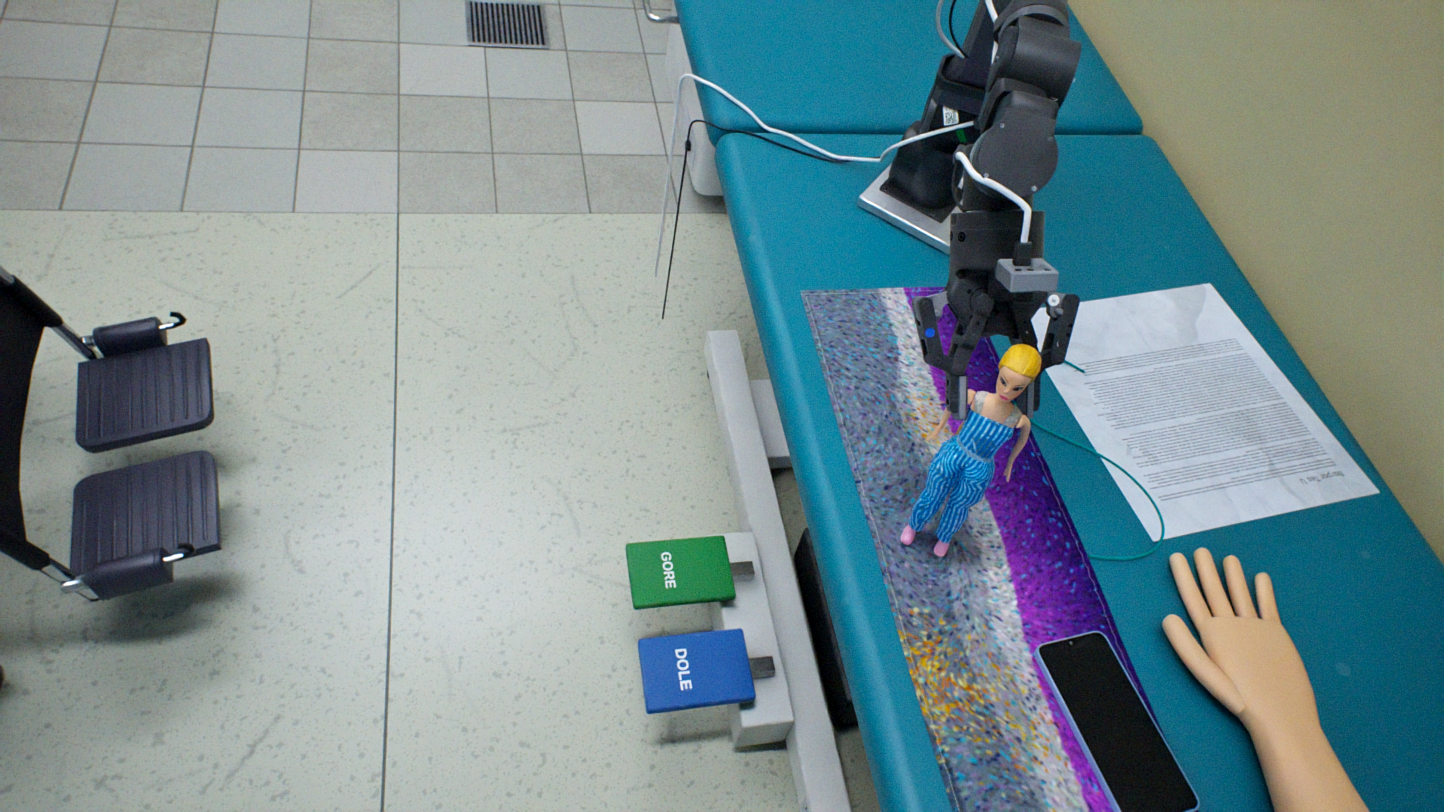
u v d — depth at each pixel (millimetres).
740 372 1953
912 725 922
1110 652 988
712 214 2353
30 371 1527
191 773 1468
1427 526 1211
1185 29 1565
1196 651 986
